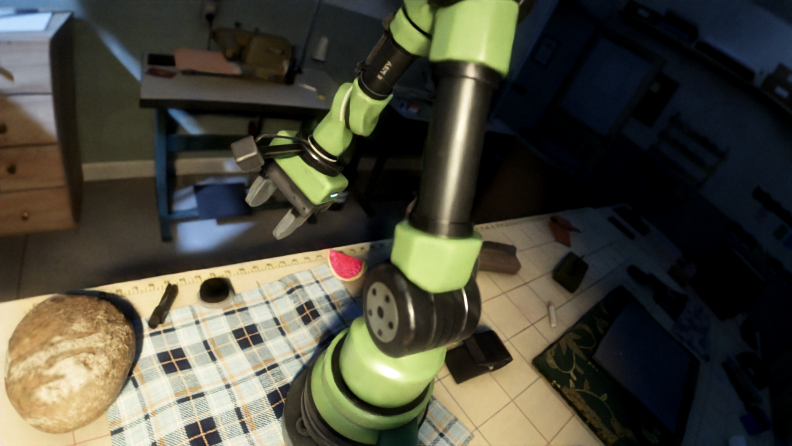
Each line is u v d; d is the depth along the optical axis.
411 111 1.962
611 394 0.684
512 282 0.878
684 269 1.772
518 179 2.139
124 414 0.290
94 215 1.259
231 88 1.260
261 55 1.353
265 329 0.482
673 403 0.723
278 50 1.387
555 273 0.968
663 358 0.861
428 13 0.241
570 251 1.179
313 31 1.748
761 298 2.647
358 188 2.520
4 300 0.763
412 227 0.252
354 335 0.289
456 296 0.264
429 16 0.243
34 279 0.894
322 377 0.321
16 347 0.212
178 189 1.673
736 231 2.761
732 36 2.510
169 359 0.371
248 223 1.762
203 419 0.342
